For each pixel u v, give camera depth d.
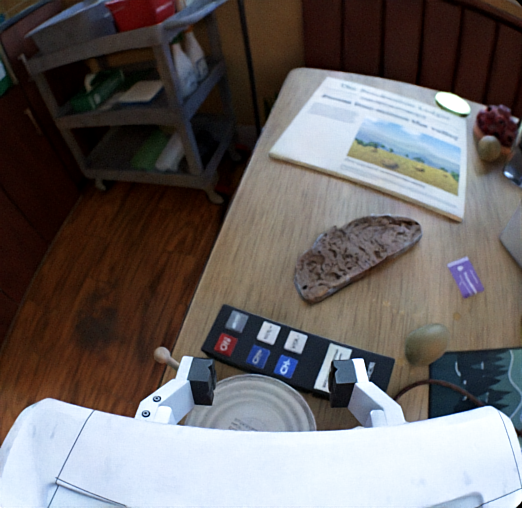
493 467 0.069
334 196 0.441
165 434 0.101
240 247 0.414
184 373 0.140
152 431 0.102
